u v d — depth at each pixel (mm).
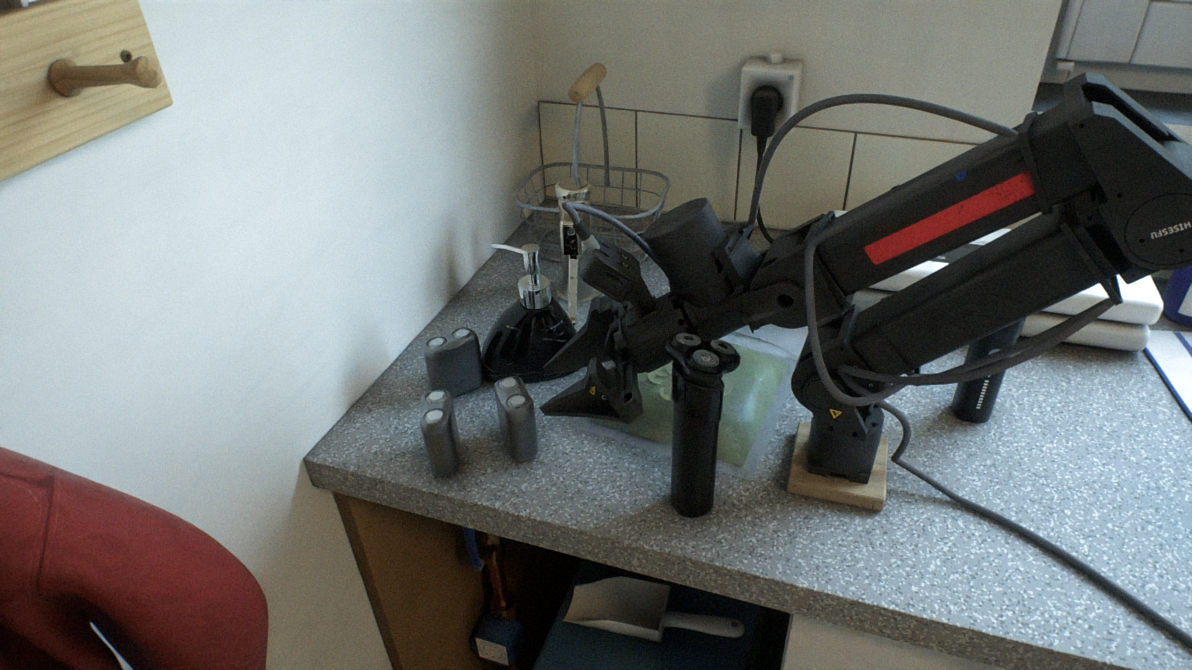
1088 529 674
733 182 1110
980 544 664
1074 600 617
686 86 1060
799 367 651
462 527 1026
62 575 387
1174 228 472
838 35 962
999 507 697
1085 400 811
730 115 1063
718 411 629
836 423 656
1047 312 875
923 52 941
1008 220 524
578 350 752
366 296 824
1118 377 840
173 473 616
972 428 781
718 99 1056
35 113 447
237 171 625
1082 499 702
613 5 1031
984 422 787
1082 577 634
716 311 659
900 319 598
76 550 389
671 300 677
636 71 1071
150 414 585
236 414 672
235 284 645
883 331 608
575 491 724
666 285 1011
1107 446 756
